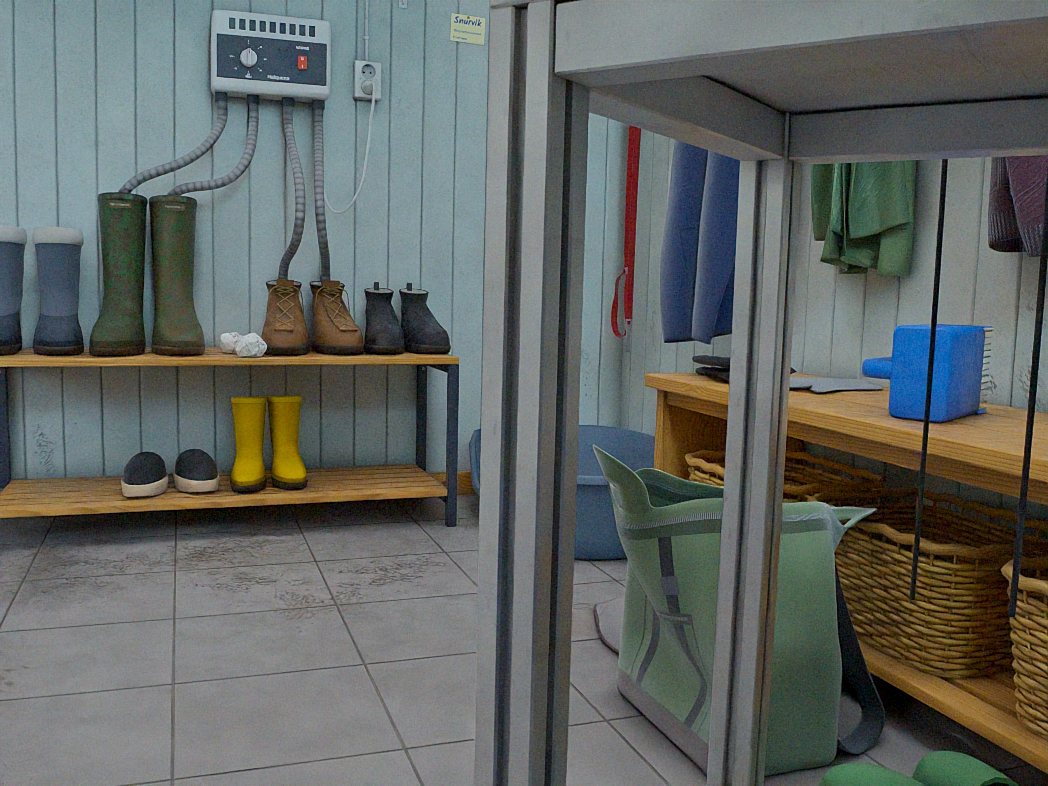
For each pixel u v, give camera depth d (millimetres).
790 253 789
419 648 1634
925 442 782
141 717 1343
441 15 2639
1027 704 1162
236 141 2500
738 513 809
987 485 1174
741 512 812
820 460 1921
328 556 2162
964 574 1281
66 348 2147
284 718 1357
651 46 444
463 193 2722
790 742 1221
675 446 1980
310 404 2649
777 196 767
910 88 654
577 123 500
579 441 2850
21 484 2352
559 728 541
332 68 2559
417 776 1210
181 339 2216
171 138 2445
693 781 1211
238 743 1278
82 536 2262
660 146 2696
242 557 2134
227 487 2388
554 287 495
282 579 1987
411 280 2702
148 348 2440
